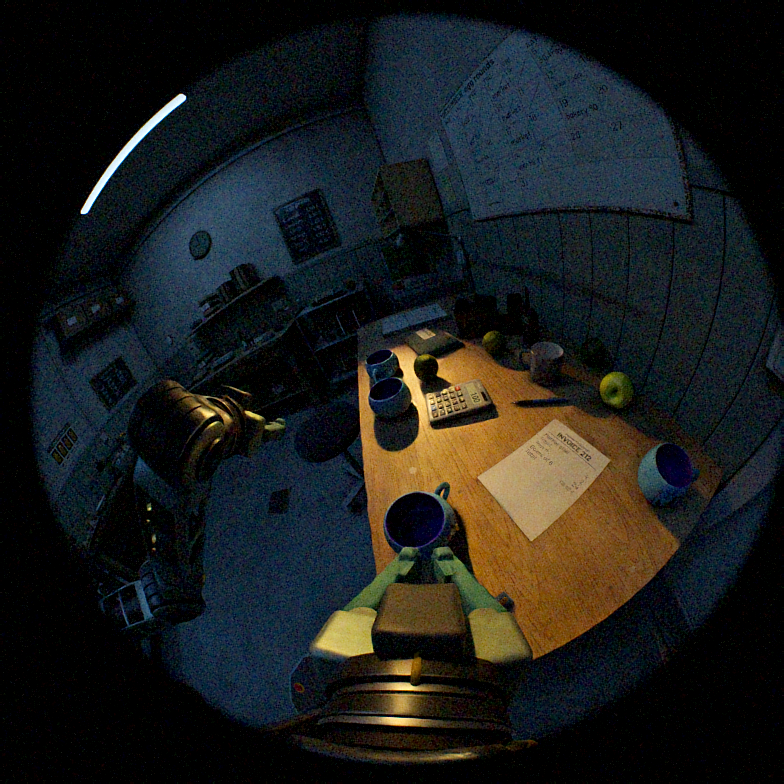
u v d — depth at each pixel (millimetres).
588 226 319
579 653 228
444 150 615
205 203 1035
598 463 284
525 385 496
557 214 386
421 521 317
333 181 1351
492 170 474
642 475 203
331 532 1009
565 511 254
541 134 229
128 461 754
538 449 357
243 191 1136
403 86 403
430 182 866
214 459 113
